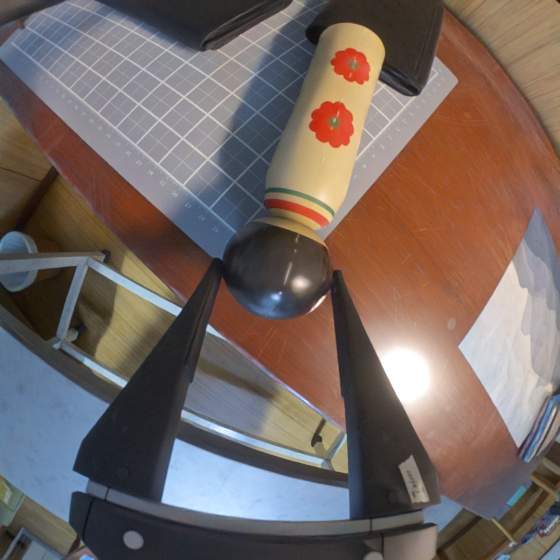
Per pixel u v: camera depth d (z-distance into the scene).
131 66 0.163
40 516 1.162
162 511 0.061
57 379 0.299
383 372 0.104
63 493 0.315
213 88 0.174
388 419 0.087
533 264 0.224
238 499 0.345
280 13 0.170
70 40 0.149
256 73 0.176
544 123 0.214
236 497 0.344
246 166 0.183
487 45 0.197
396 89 0.186
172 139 0.175
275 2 0.151
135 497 0.062
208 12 0.140
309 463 1.289
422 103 0.191
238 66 0.174
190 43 0.152
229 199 0.184
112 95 0.165
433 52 0.167
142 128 0.172
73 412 0.306
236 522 0.061
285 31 0.173
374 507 0.062
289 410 1.241
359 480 0.073
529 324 0.231
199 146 0.178
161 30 0.149
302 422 1.255
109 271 0.900
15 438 0.297
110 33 0.155
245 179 0.184
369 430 0.084
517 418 0.248
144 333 1.137
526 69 0.175
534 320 0.232
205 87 0.173
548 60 0.133
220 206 0.184
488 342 0.223
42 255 0.620
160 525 0.052
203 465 0.332
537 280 0.227
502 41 0.171
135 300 1.120
